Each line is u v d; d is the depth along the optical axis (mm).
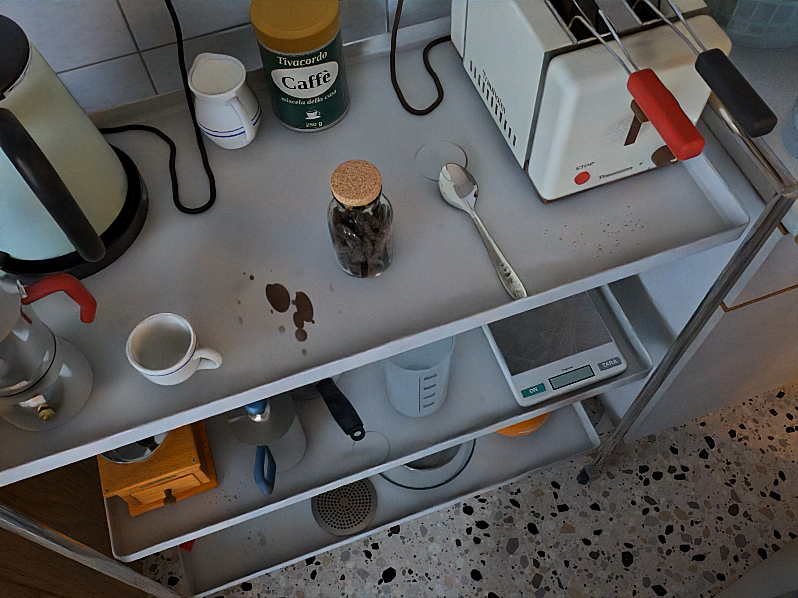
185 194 802
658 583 1386
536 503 1467
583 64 638
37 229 692
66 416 668
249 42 881
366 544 1438
